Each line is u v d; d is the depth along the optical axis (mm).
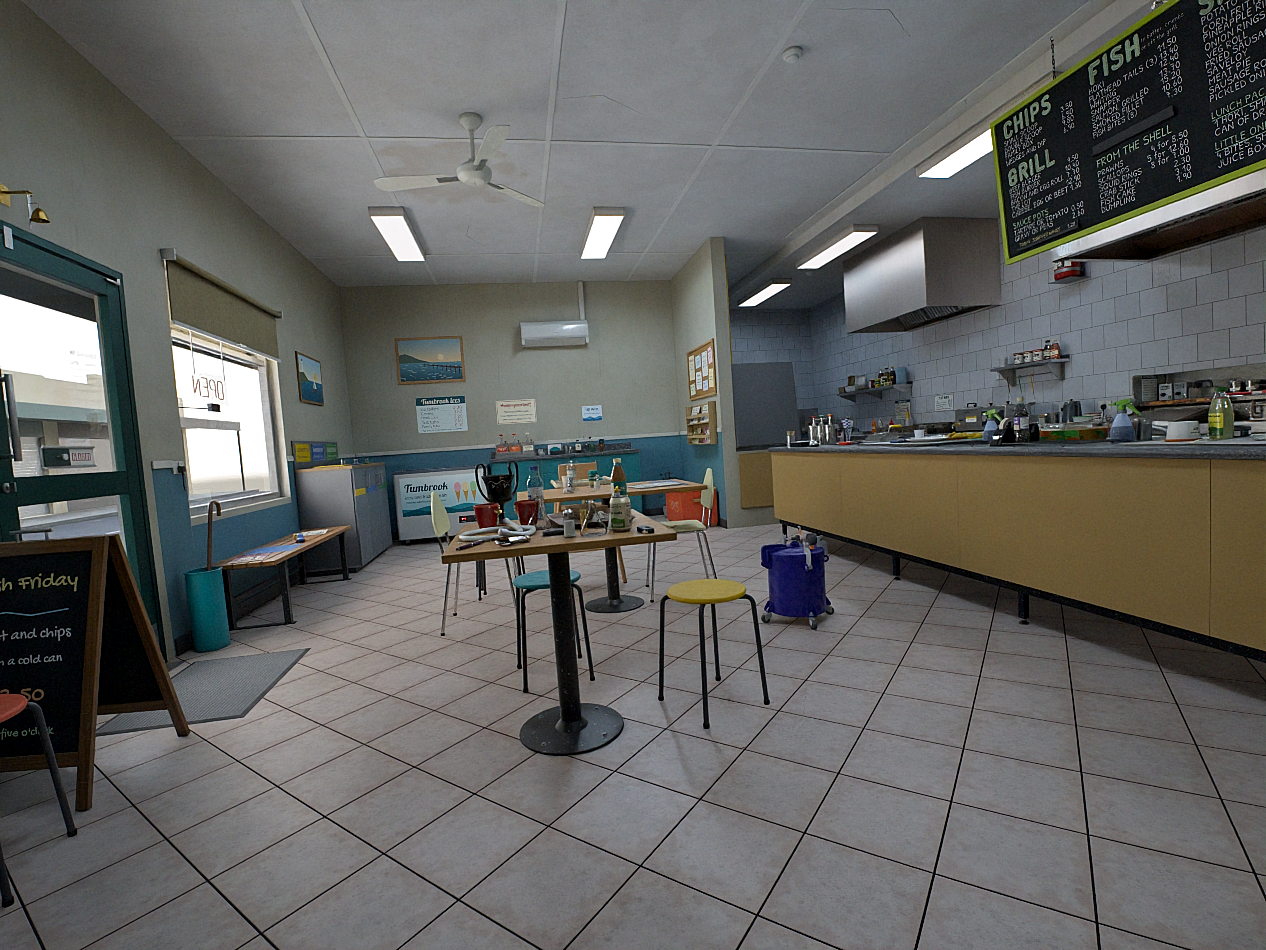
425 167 4238
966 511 3090
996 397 5979
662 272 7421
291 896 1365
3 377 2179
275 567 4631
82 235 2717
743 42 3098
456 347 7300
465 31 2868
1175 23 2509
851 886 1290
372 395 7150
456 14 2746
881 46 3192
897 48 3216
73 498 2555
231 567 3508
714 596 2118
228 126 3500
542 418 7567
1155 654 2364
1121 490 2255
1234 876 1207
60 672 1829
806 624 3086
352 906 1326
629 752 1935
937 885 1272
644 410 7824
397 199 4737
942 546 3293
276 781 1880
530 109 3600
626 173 4579
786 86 3532
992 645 2607
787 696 2263
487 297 7357
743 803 1621
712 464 6716
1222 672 2150
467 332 7331
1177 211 3370
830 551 4857
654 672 2592
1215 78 2403
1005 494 2825
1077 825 1417
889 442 4078
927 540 3415
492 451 7465
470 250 6095
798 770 1761
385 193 4609
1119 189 2880
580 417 7662
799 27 3003
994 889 1245
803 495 4900
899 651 2625
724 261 6232
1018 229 3496
